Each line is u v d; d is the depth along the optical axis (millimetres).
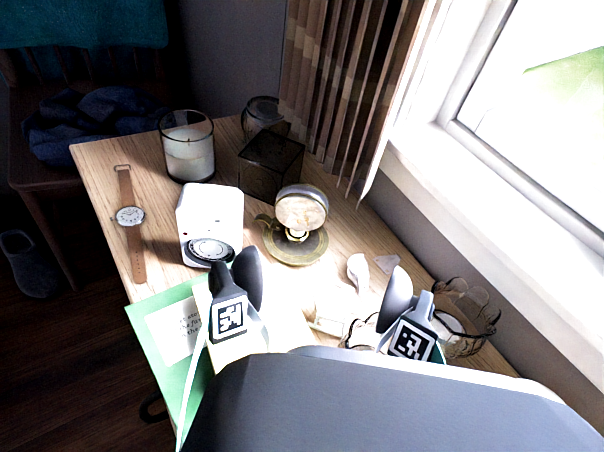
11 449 1064
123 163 692
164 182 678
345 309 521
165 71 1286
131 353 1225
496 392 57
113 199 642
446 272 612
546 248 480
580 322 429
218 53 1118
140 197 651
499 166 549
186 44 1325
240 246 577
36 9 1092
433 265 632
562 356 499
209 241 546
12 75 1166
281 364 54
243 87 1046
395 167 616
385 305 221
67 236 1451
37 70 1181
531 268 459
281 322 482
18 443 1072
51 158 989
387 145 585
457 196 518
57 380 1163
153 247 596
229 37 1023
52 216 1495
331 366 56
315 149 641
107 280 1363
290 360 55
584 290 449
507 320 547
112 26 1162
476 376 64
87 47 1164
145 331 481
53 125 1077
